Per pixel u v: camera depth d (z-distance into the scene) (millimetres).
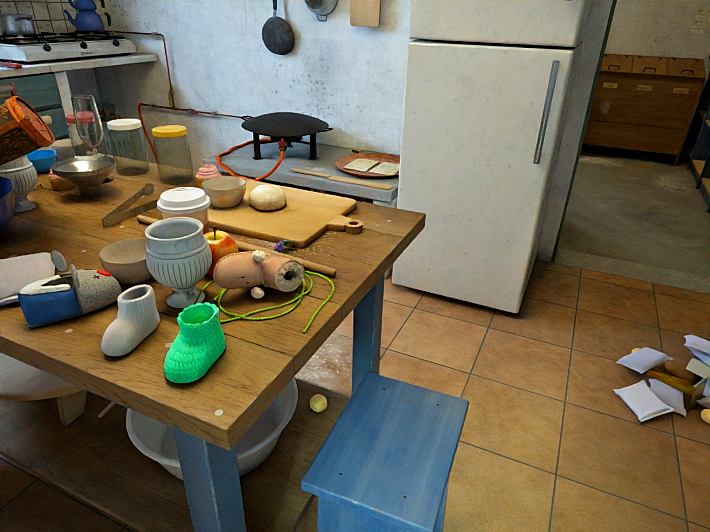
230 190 1089
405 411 1063
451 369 1834
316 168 2472
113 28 3205
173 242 718
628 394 1693
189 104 3205
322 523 993
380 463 941
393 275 2283
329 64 2686
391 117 2664
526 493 1373
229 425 571
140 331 694
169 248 722
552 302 2268
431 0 1725
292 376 692
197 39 2973
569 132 2325
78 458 1192
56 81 2601
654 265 2621
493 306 2129
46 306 719
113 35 3230
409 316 2140
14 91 1417
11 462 1426
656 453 1507
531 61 1673
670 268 2595
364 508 863
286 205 1145
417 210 2090
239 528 820
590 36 2132
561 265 2597
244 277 786
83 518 1278
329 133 2864
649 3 4262
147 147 3524
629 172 4116
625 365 1817
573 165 2378
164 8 2979
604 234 2968
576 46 1753
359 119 2748
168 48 3089
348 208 1142
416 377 1790
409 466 937
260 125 2477
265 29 2685
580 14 1562
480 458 1476
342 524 969
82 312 754
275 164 2517
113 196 1219
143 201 1194
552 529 1280
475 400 1693
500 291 2085
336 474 917
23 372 1235
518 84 1720
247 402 604
